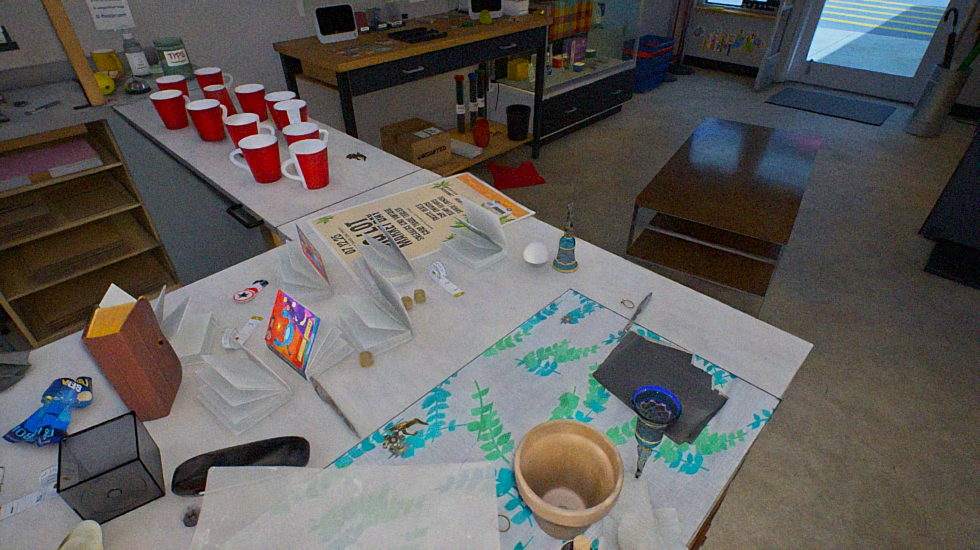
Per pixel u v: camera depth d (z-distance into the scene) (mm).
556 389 736
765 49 5014
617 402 717
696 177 2336
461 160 3188
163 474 631
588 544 460
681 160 2488
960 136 3895
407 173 1322
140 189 1964
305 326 740
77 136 2108
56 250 1968
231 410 689
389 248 994
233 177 1307
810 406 1835
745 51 5145
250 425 688
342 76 2276
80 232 2074
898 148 3714
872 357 2029
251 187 1261
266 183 1279
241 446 630
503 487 614
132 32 2127
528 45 3026
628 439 668
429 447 659
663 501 599
